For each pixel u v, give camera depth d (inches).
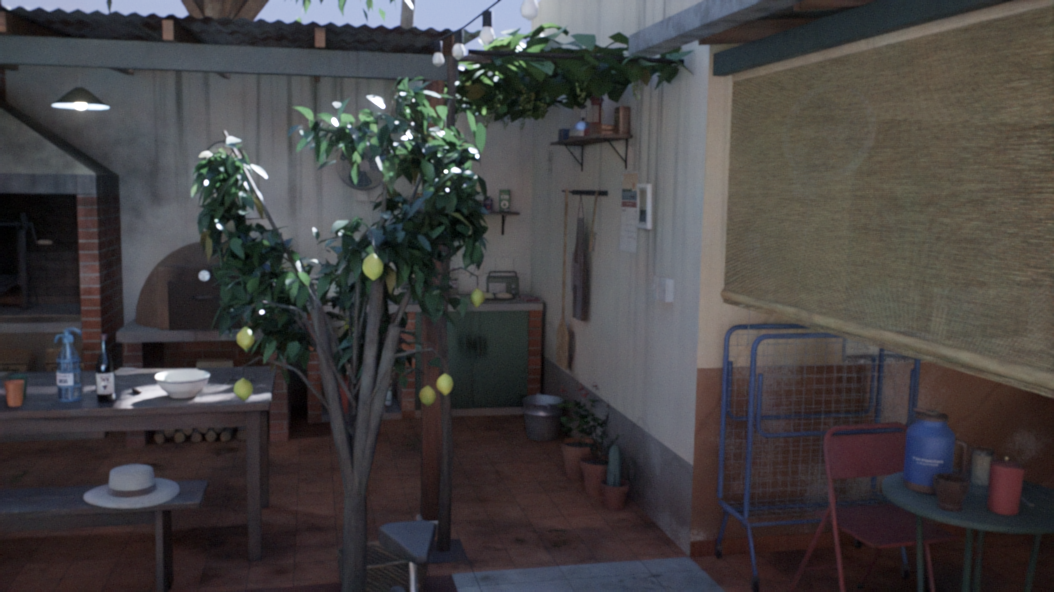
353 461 133.20
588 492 212.25
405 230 121.38
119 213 274.02
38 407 161.49
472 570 169.53
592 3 234.96
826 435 147.93
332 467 229.95
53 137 258.68
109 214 260.49
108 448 243.24
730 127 168.99
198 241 281.59
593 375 237.19
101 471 223.89
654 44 151.08
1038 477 192.03
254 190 124.11
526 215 301.82
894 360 180.39
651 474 197.01
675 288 182.97
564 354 253.86
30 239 266.69
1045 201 94.14
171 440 251.71
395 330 128.44
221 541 181.37
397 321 128.60
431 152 116.33
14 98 266.53
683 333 179.24
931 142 111.31
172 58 168.83
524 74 177.53
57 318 246.27
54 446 244.29
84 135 271.52
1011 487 119.07
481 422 276.19
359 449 132.24
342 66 175.19
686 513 178.64
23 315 245.32
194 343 278.58
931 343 111.35
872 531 143.26
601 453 213.97
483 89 216.24
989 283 102.00
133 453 239.13
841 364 163.36
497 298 288.79
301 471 226.35
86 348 248.81
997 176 100.77
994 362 100.77
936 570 172.83
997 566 175.14
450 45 176.05
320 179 286.94
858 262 126.44
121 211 276.05
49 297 269.57
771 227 150.45
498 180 298.56
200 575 165.52
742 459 172.79
